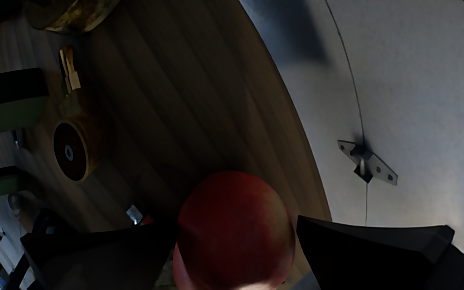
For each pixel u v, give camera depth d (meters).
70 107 0.069
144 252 0.057
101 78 0.090
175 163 0.122
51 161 0.090
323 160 0.475
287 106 0.129
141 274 0.052
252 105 0.122
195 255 0.065
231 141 0.127
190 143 0.120
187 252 0.069
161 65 0.100
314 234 0.065
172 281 0.110
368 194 0.291
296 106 0.456
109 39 0.084
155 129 0.111
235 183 0.086
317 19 0.191
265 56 0.114
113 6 0.074
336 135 0.330
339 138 0.323
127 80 0.097
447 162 0.058
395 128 0.148
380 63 0.129
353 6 0.120
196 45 0.102
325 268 0.053
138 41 0.091
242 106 0.121
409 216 0.153
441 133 0.064
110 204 0.118
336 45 0.190
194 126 0.117
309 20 0.208
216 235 0.065
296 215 0.170
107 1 0.065
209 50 0.105
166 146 0.117
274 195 0.088
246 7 0.346
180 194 0.130
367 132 0.219
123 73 0.094
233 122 0.123
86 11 0.055
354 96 0.212
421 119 0.094
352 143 0.277
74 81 0.069
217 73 0.110
